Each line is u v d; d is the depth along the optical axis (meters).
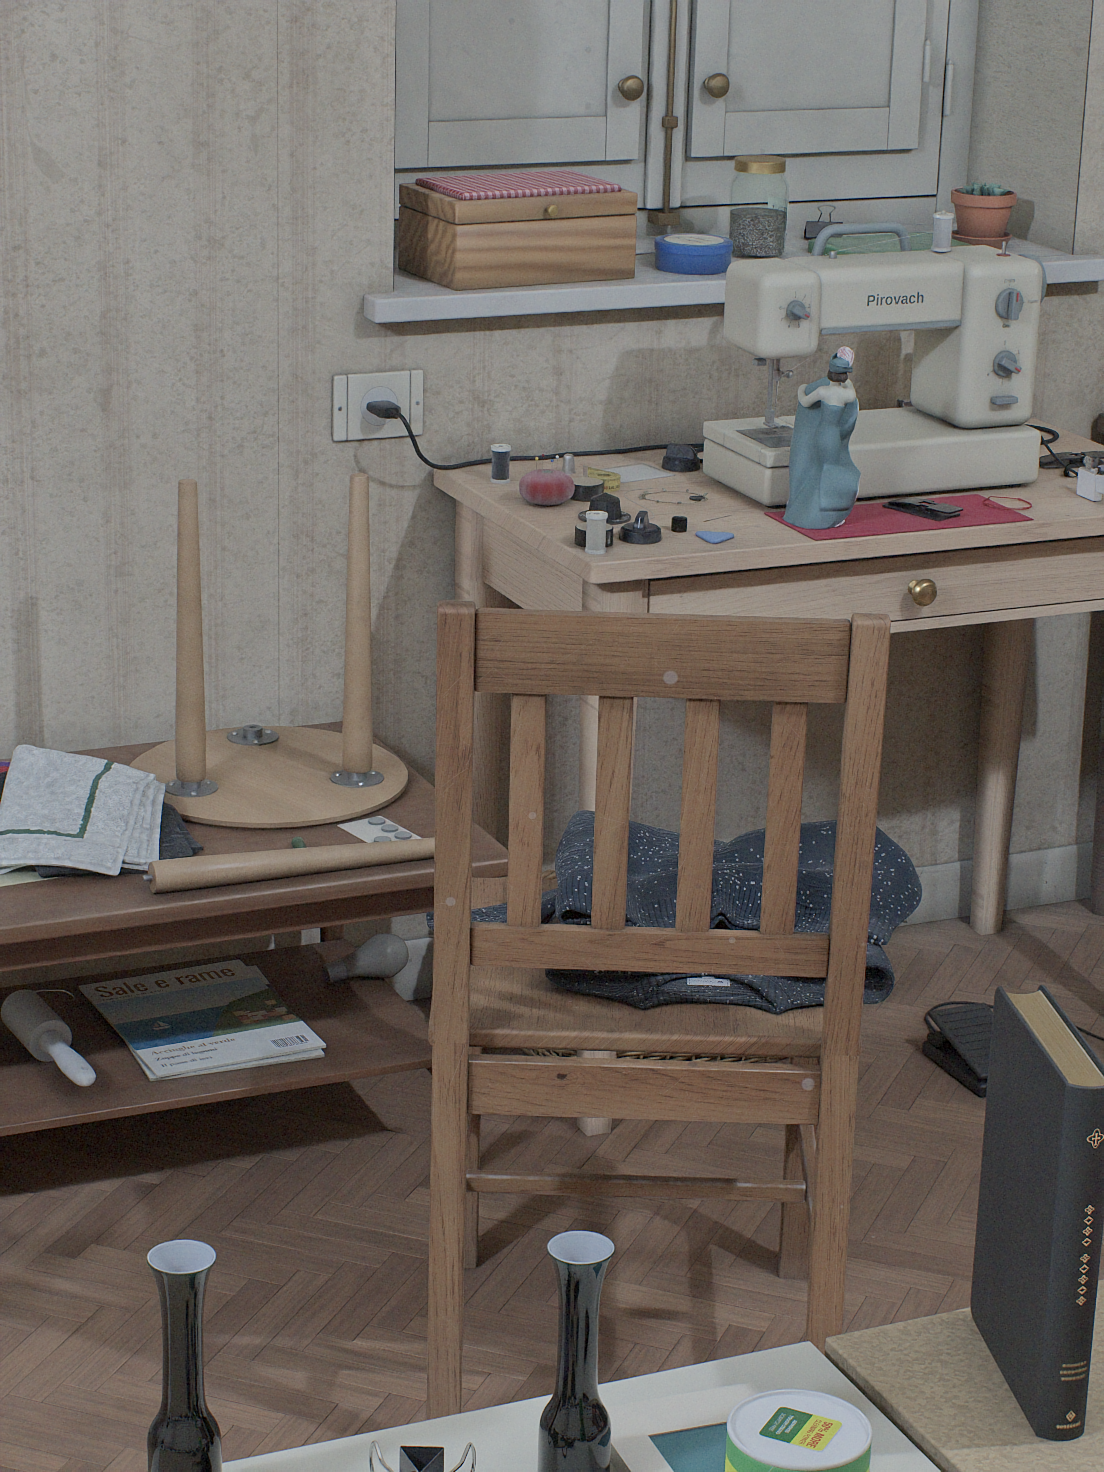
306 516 3.886
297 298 3.792
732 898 3.151
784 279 3.684
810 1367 1.804
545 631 2.768
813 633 2.762
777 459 3.717
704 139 4.242
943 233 3.840
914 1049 4.045
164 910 3.339
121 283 3.696
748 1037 2.965
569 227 3.904
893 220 4.427
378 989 3.811
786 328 3.701
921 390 3.909
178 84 3.650
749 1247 3.516
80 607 3.800
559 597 3.692
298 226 3.764
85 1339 3.283
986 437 3.830
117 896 3.358
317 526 3.896
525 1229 3.544
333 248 3.791
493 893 3.300
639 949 2.896
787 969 2.901
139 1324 3.316
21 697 3.805
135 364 3.734
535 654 2.777
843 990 2.900
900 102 4.348
